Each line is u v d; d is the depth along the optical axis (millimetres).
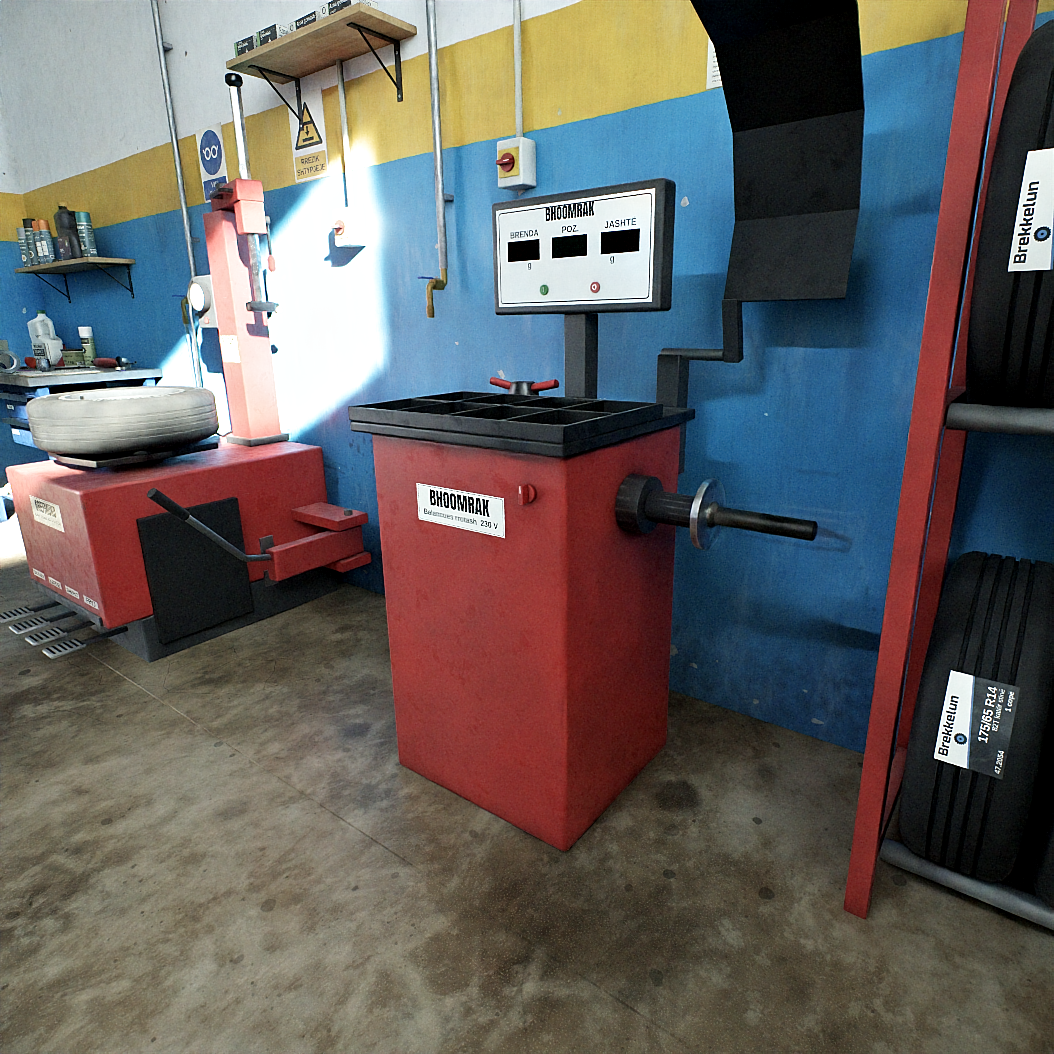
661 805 1584
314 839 1502
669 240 1426
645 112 1711
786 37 1246
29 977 1196
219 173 2845
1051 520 1400
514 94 1924
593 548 1334
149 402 2217
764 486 1749
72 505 2115
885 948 1217
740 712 1943
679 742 1816
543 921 1286
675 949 1223
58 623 2629
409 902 1334
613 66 1734
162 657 2332
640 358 1876
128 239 3440
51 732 1920
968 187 929
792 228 1443
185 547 2306
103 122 3323
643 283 1449
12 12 3630
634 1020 1101
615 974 1179
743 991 1145
